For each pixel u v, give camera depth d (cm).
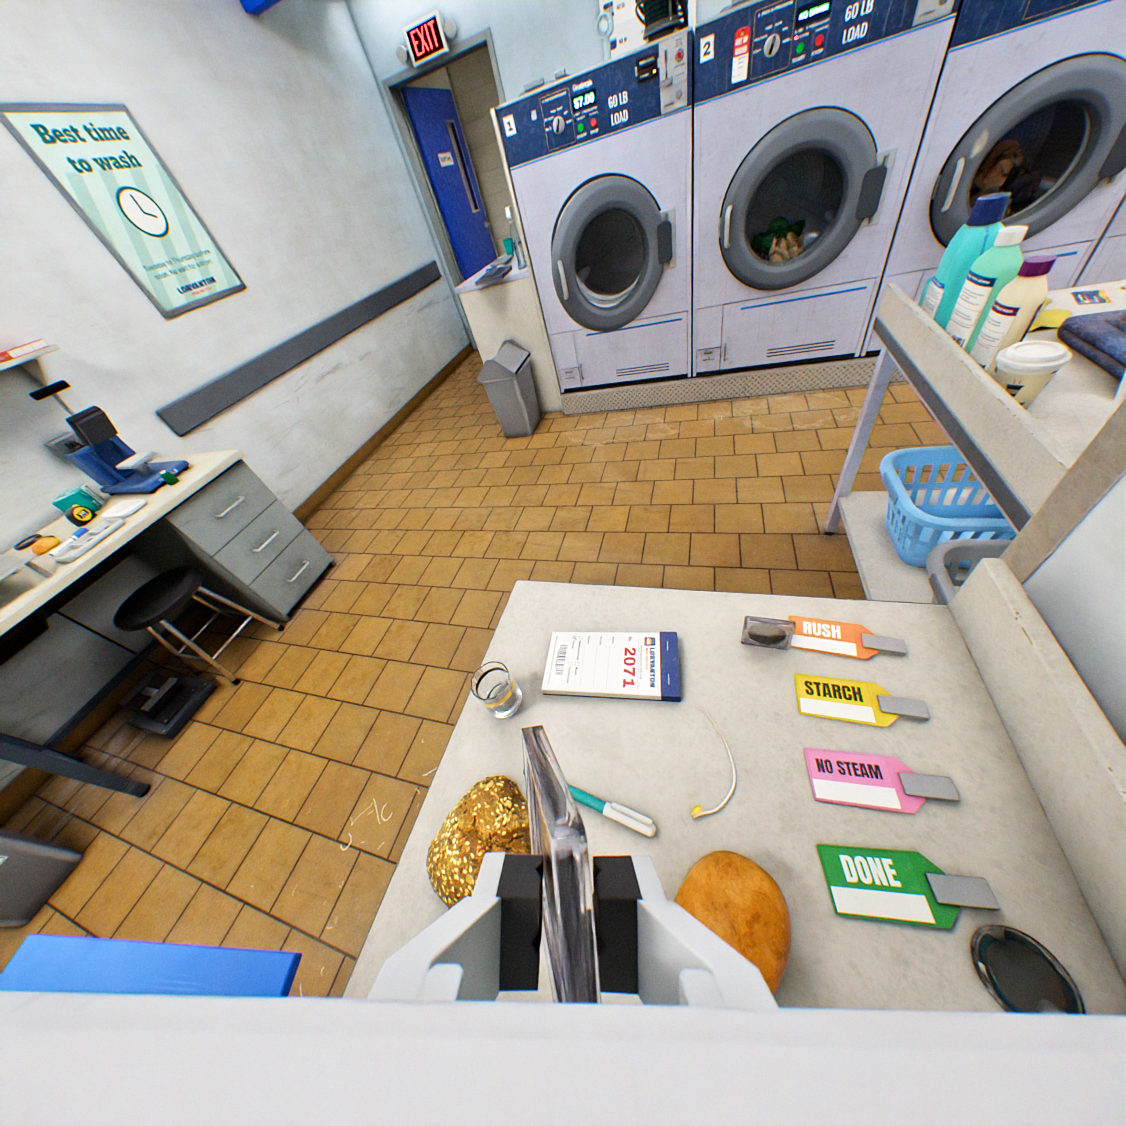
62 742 171.4
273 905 115.7
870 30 146.5
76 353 172.7
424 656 166.6
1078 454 62.3
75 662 175.0
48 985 37.9
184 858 131.4
